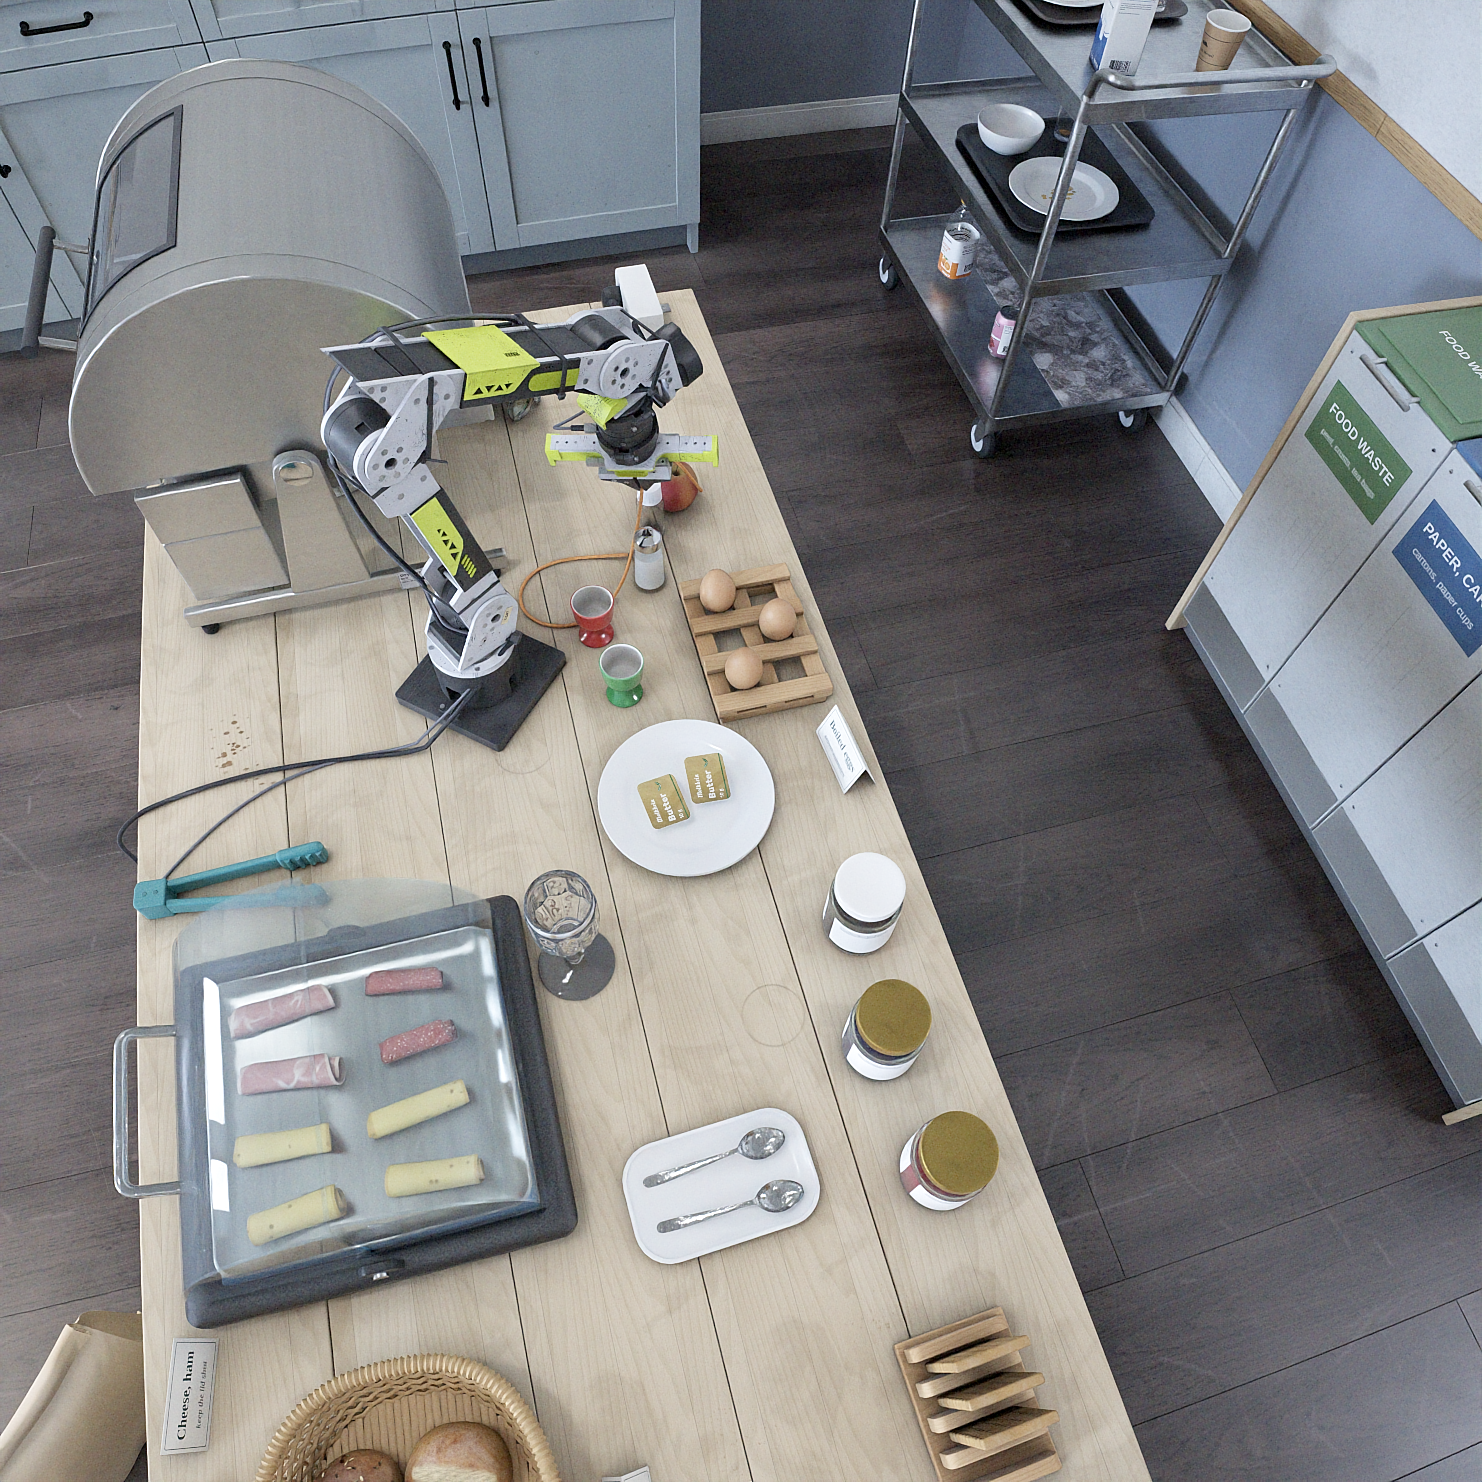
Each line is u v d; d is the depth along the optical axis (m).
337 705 1.203
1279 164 2.043
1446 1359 1.574
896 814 1.156
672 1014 1.035
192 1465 0.824
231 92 1.077
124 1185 0.803
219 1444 0.833
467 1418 0.849
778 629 1.212
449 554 0.989
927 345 2.746
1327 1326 1.597
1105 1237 1.659
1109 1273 1.632
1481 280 1.674
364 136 1.122
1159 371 2.477
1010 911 1.943
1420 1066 1.814
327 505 1.134
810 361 2.696
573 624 1.268
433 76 2.326
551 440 1.146
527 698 1.198
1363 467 1.644
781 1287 0.913
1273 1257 1.649
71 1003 1.789
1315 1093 1.786
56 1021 1.772
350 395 0.868
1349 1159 1.730
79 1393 1.289
